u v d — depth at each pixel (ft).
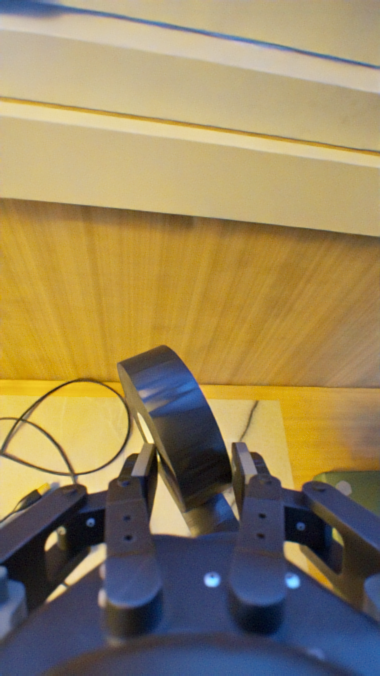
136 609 0.215
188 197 0.637
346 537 0.333
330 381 1.508
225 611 0.237
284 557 0.256
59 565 0.366
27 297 0.923
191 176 0.601
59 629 0.228
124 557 0.257
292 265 0.863
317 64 0.550
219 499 0.611
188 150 0.560
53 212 0.696
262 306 1.008
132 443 1.261
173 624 0.231
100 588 0.262
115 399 1.333
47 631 0.226
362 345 1.239
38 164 0.568
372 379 1.511
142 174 0.593
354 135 0.594
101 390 1.348
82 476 1.178
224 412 1.379
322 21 0.520
